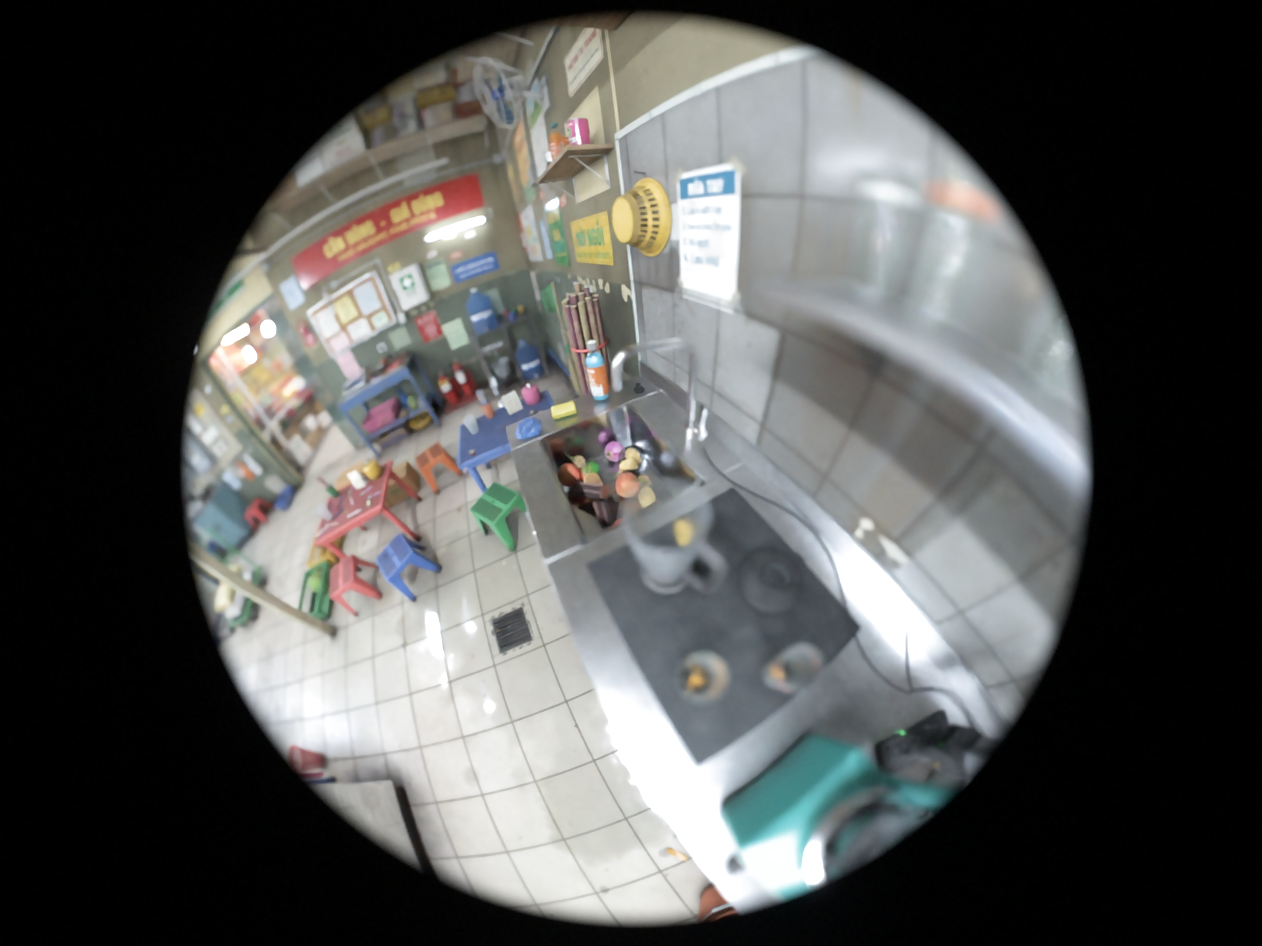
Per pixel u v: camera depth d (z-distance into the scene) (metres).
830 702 0.341
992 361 0.129
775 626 0.460
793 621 0.460
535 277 2.408
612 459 1.050
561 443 0.974
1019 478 0.169
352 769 0.568
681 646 0.461
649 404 0.997
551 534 0.662
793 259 0.373
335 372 1.993
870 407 0.375
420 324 2.294
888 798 0.120
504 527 1.495
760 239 0.405
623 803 0.682
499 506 1.504
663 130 0.396
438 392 2.864
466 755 0.791
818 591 0.490
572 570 0.593
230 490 1.497
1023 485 0.164
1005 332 0.141
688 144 0.380
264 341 2.305
